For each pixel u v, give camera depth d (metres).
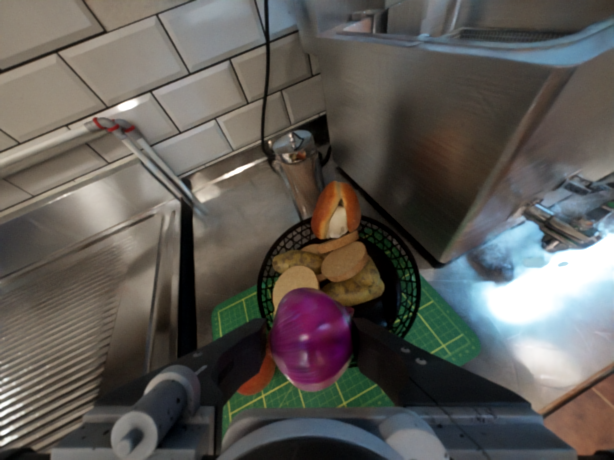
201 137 0.568
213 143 0.590
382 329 0.122
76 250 0.553
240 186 0.602
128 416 0.050
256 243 0.450
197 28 0.427
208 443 0.060
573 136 0.183
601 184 0.233
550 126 0.154
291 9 0.464
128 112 0.474
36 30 0.354
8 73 0.374
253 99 0.556
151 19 0.397
